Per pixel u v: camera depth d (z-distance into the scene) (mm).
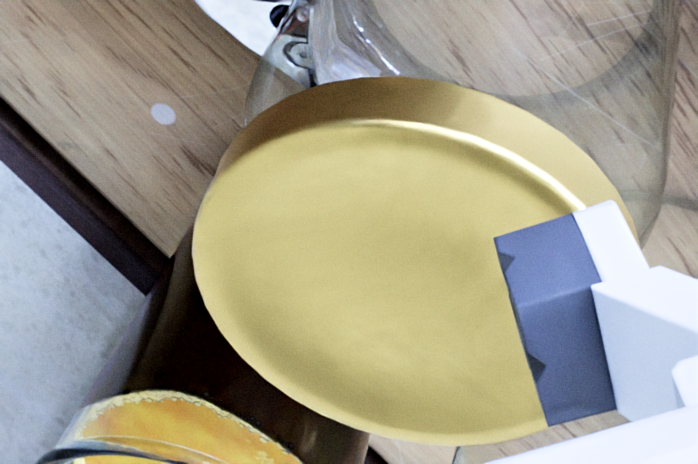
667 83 251
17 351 366
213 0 312
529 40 322
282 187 216
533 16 317
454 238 213
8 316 368
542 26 318
